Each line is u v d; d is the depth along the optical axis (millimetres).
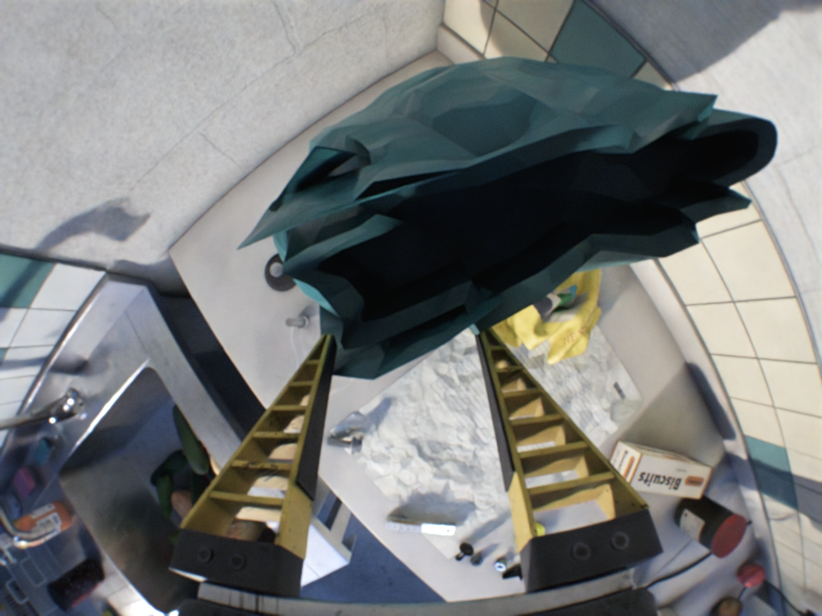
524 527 68
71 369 461
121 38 177
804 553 290
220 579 56
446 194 120
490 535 469
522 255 125
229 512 83
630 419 476
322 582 1330
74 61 157
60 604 319
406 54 481
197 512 71
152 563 563
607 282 486
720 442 470
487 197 121
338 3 310
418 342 109
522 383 110
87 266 360
